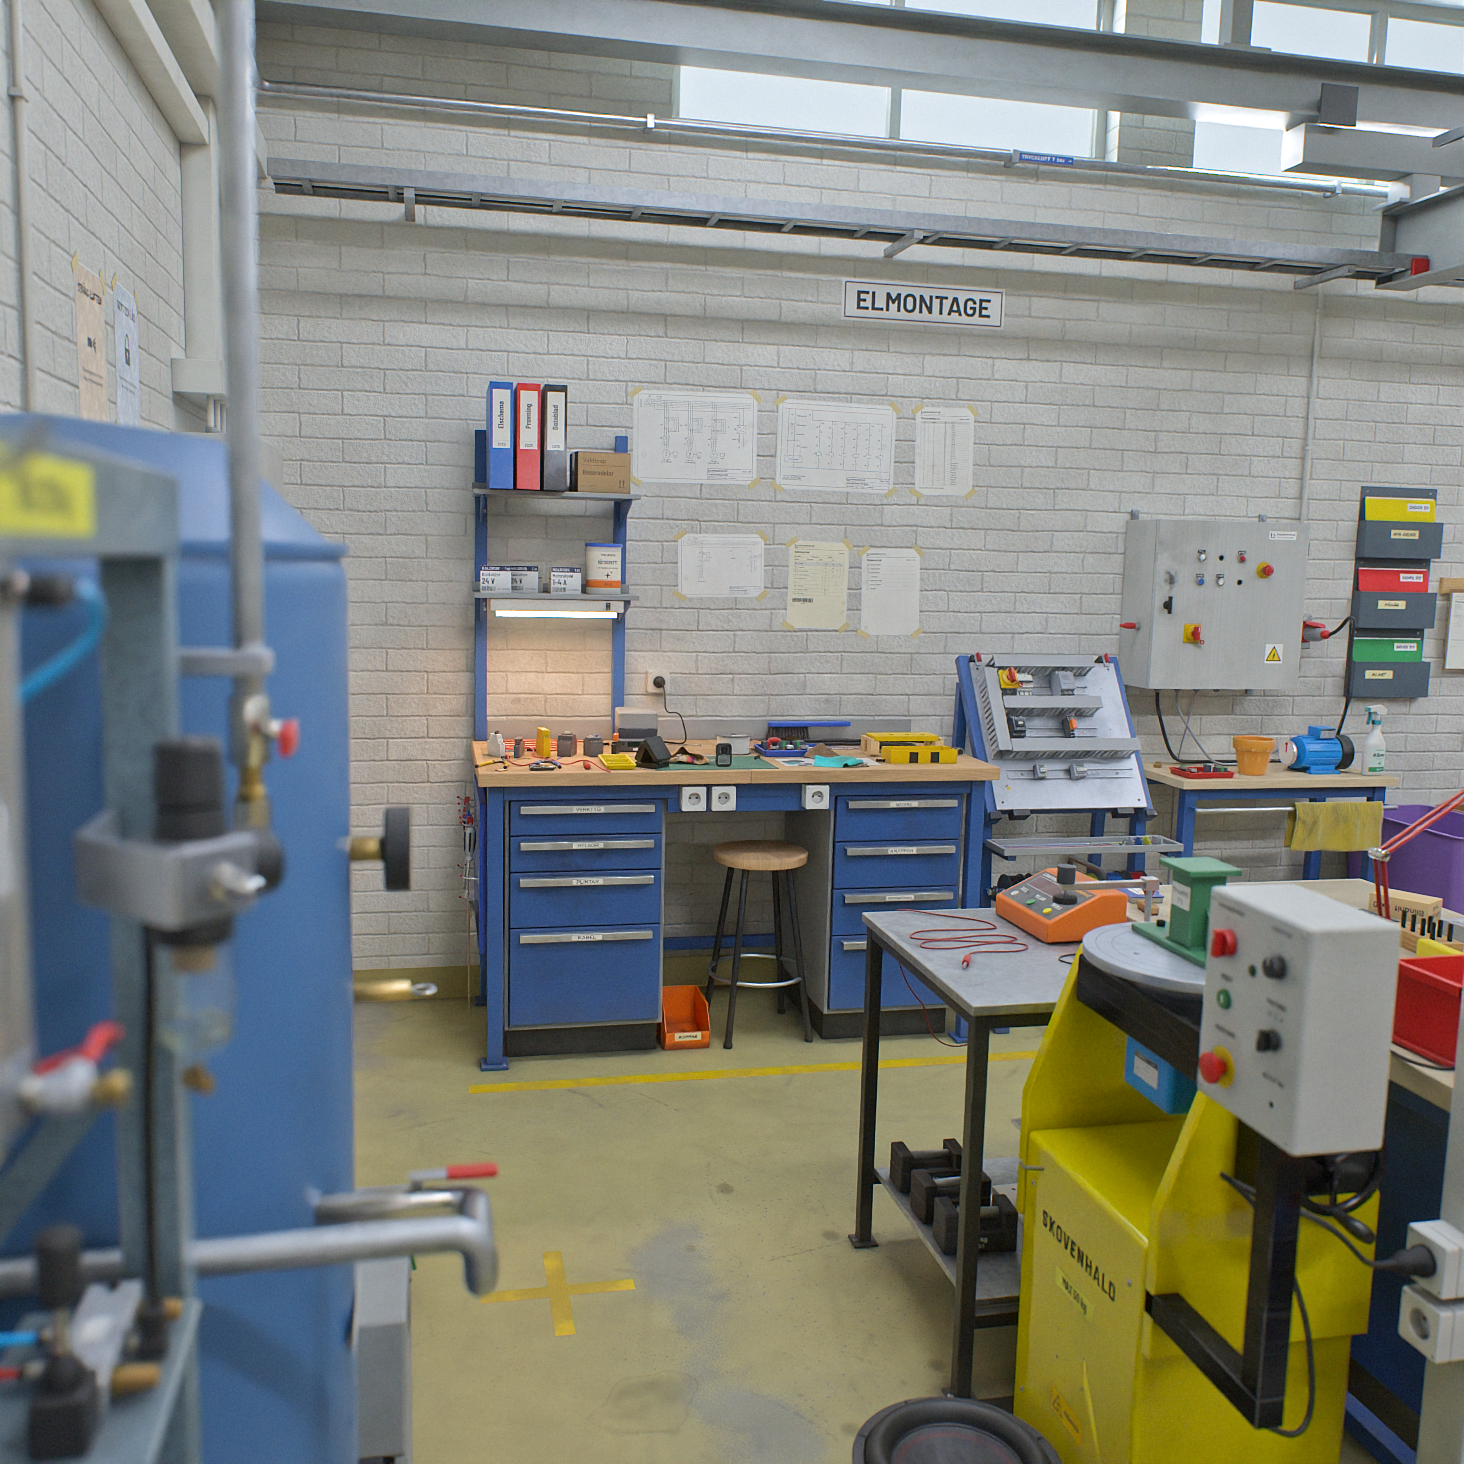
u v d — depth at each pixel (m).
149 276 2.997
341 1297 1.211
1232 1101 1.629
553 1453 2.262
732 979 4.149
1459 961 2.096
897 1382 2.481
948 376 4.661
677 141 4.359
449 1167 1.183
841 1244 2.977
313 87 4.044
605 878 3.929
